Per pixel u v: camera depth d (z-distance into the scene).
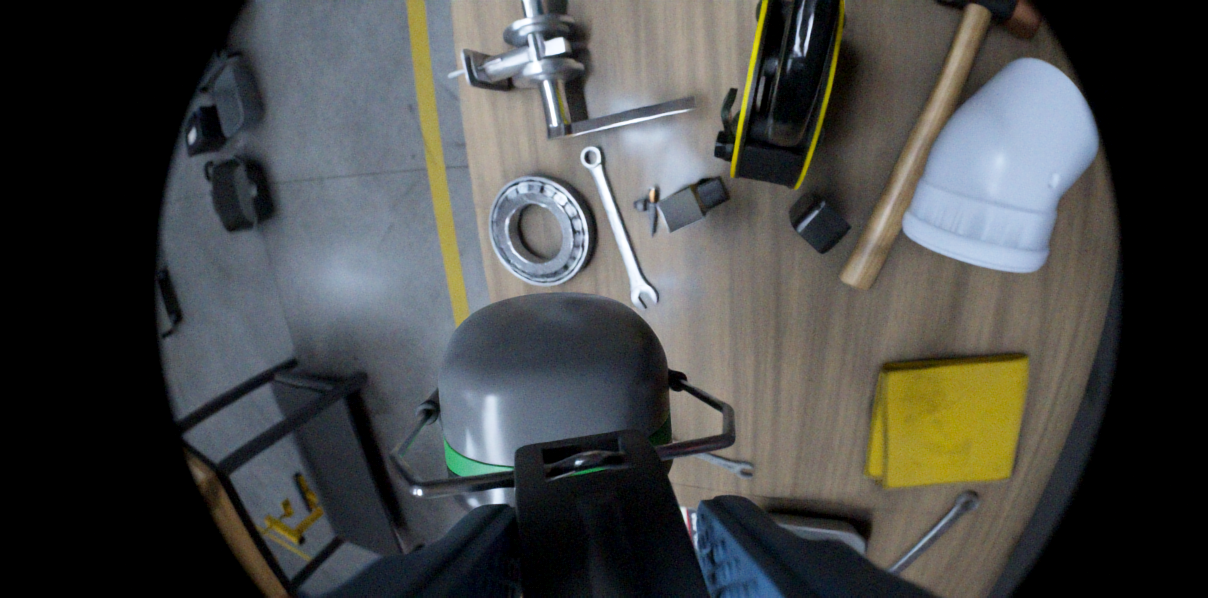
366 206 1.666
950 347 0.393
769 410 0.468
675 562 0.069
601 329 0.142
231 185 1.849
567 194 0.429
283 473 2.669
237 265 2.064
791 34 0.139
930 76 0.328
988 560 0.454
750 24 0.353
